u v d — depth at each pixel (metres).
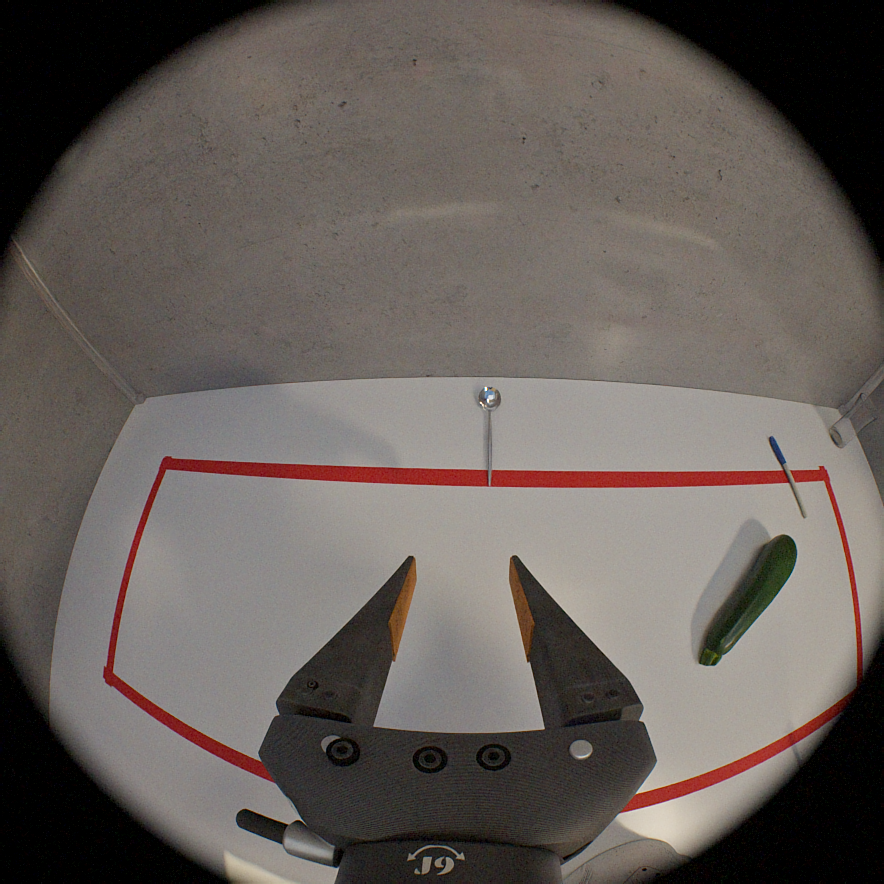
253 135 0.183
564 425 0.407
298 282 0.339
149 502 0.403
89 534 0.378
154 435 0.481
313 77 0.144
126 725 0.212
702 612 0.263
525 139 0.195
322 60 0.131
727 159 0.149
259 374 0.484
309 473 0.404
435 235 0.288
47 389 0.312
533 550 0.329
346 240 0.295
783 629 0.221
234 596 0.323
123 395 0.508
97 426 0.442
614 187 0.216
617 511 0.340
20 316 0.220
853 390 0.312
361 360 0.451
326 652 0.101
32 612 0.232
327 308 0.374
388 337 0.412
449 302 0.360
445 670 0.274
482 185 0.239
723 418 0.388
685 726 0.200
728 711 0.194
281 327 0.400
